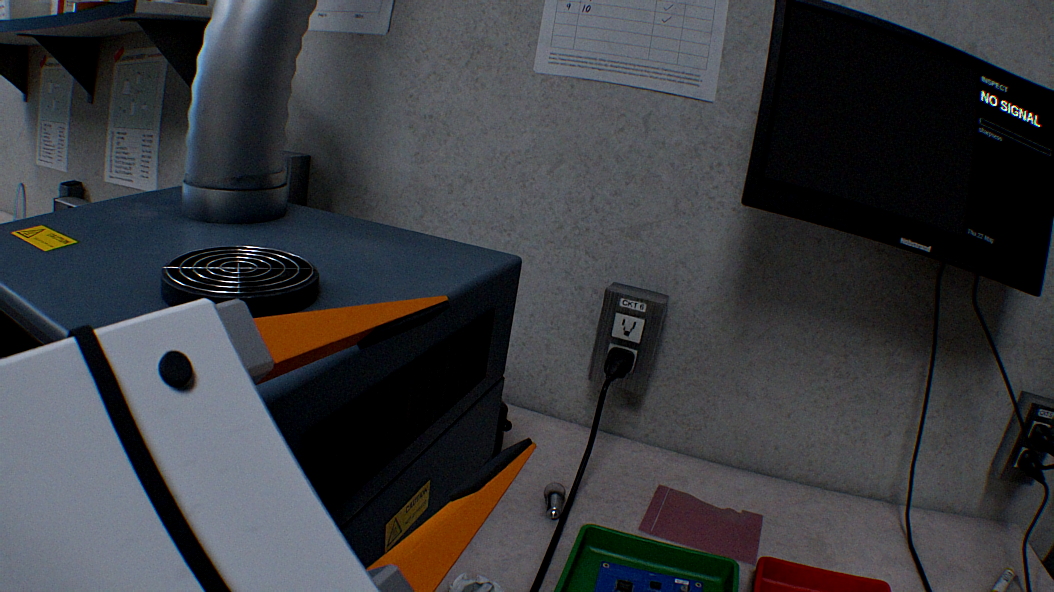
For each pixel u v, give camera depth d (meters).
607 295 0.708
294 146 0.847
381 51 0.768
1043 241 0.450
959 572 0.529
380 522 0.391
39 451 0.060
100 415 0.072
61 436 0.065
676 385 0.755
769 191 0.540
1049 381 0.578
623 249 0.734
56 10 0.834
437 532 0.135
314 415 0.289
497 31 0.714
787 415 0.718
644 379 0.719
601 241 0.741
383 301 0.383
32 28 0.711
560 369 0.799
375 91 0.785
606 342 0.722
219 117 0.467
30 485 0.057
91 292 0.304
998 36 0.509
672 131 0.682
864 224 0.516
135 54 0.924
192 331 0.093
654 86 0.673
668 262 0.721
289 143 0.849
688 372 0.746
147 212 0.499
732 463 0.755
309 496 0.096
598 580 0.512
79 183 1.038
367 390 0.336
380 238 0.532
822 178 0.523
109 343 0.079
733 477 0.724
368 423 0.343
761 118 0.534
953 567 0.540
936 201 0.490
